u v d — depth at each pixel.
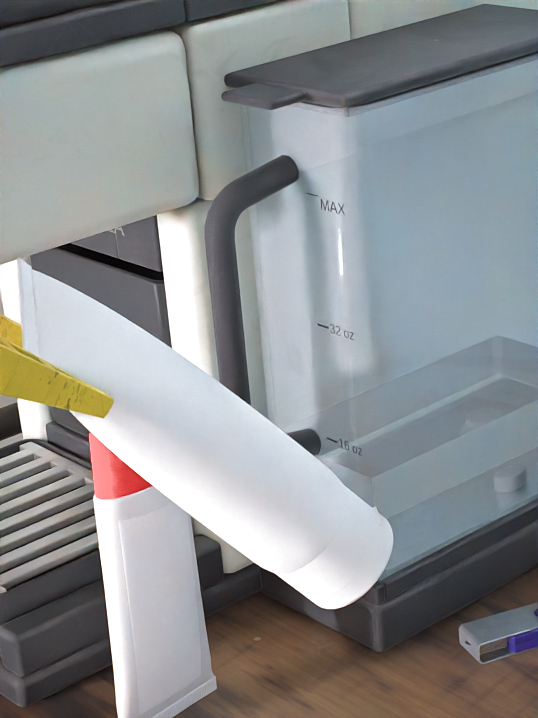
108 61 0.666
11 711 0.724
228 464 0.555
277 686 0.725
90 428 0.538
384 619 0.723
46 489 0.803
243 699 0.718
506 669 0.722
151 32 0.685
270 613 0.780
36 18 0.647
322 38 0.732
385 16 0.752
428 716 0.695
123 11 0.666
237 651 0.753
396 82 0.664
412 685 0.717
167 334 0.753
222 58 0.700
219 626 0.773
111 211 0.682
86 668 0.728
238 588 0.775
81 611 0.719
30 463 0.831
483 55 0.692
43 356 0.520
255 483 0.561
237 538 0.574
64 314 0.546
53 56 0.658
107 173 0.676
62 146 0.660
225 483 0.557
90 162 0.670
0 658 0.725
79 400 0.515
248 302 0.739
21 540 0.761
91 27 0.658
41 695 0.716
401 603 0.727
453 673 0.723
